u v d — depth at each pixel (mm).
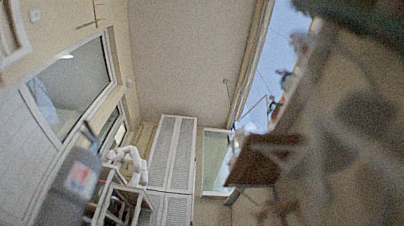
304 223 526
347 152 391
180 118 2891
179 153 2326
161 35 2151
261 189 1322
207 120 3271
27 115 788
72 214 486
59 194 484
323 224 549
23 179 716
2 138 564
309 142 359
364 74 415
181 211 1690
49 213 411
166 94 2870
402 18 123
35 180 837
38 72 838
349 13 205
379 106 263
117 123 2390
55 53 882
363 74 418
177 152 2345
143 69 2533
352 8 194
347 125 310
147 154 2713
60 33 877
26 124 782
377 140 378
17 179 659
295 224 755
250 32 2045
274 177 1059
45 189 903
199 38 2178
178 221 1596
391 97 325
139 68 2520
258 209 636
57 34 849
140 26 2048
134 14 1923
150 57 2389
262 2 1635
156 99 2951
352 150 385
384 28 135
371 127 313
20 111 720
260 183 1123
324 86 705
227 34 2119
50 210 421
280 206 579
